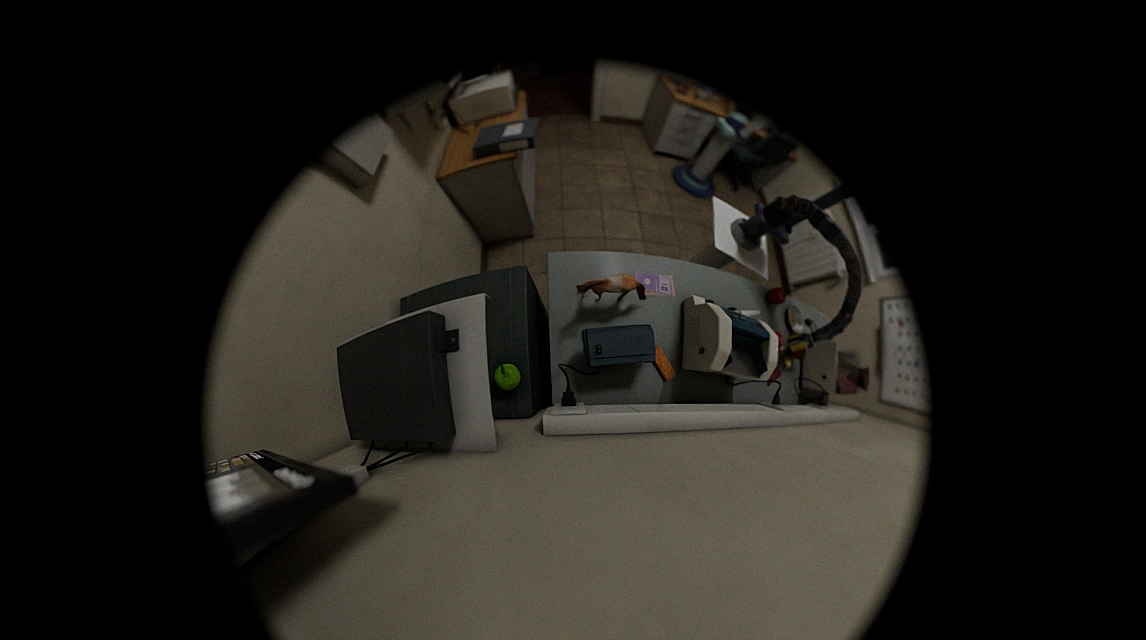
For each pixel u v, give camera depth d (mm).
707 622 71
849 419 399
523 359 587
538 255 1268
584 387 654
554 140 834
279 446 177
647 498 216
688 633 69
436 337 282
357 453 347
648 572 122
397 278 517
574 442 412
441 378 310
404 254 509
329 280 248
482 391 345
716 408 462
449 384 343
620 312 585
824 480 154
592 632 82
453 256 856
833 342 357
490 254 1262
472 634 76
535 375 692
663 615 86
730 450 315
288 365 193
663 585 108
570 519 192
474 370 335
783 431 380
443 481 261
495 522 186
